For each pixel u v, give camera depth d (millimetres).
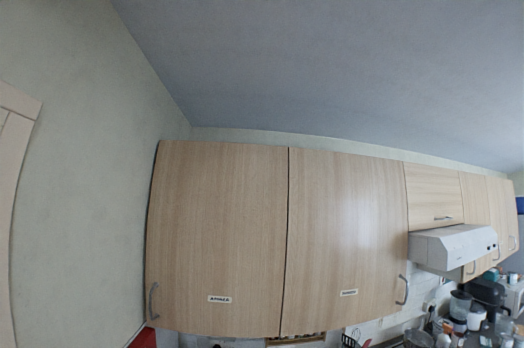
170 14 255
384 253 467
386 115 578
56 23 121
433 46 236
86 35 178
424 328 608
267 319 405
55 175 176
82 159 230
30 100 116
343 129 767
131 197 390
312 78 452
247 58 395
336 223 480
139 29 277
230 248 445
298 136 872
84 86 208
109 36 228
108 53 240
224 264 435
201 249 439
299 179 500
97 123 256
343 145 884
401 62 315
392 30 241
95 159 262
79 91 200
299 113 668
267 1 237
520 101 231
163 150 490
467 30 163
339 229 476
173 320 383
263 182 491
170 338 523
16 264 103
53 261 160
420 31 217
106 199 297
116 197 331
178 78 470
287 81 479
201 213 460
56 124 169
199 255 435
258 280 431
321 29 285
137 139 401
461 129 524
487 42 158
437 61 268
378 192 512
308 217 478
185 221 452
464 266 470
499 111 320
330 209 488
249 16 272
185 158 490
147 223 441
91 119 239
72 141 204
